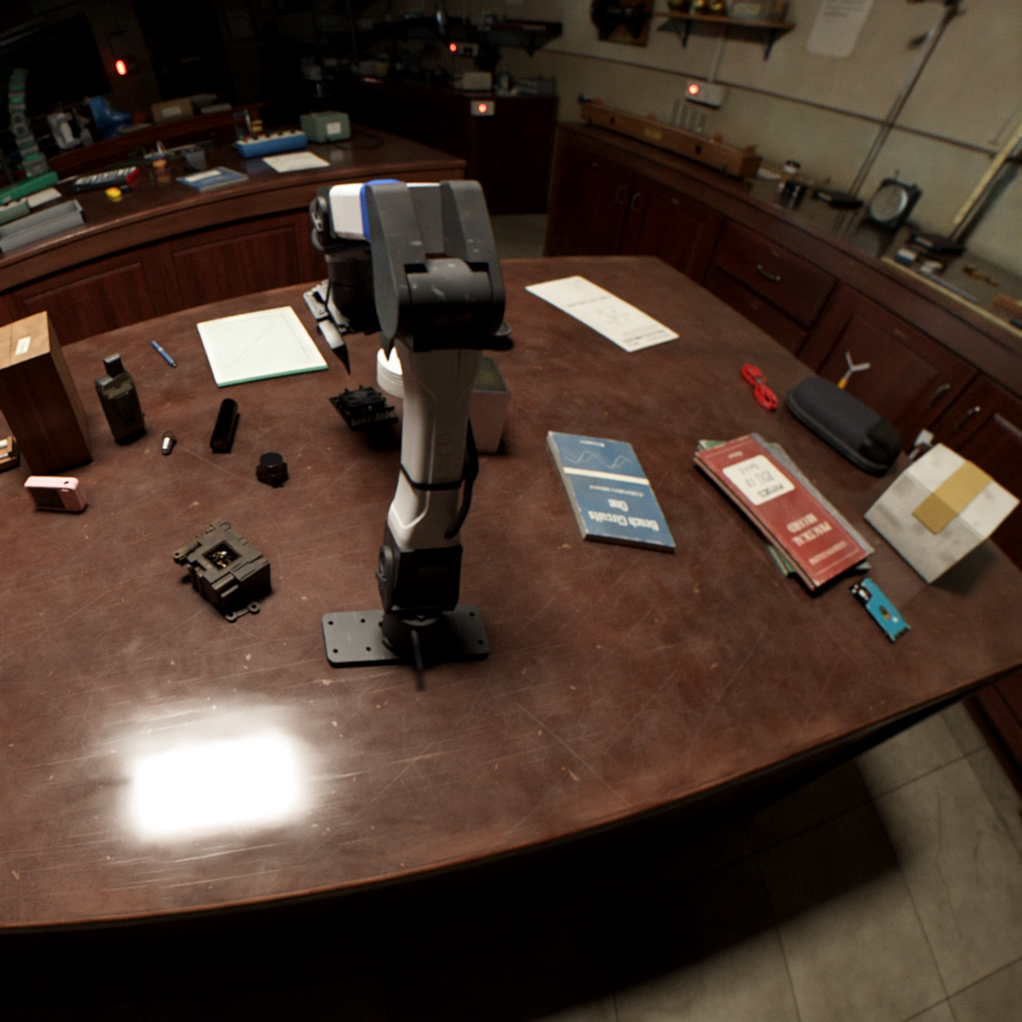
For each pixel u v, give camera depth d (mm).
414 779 500
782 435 399
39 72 5207
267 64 4277
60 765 666
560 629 492
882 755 554
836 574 298
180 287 1837
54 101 5615
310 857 510
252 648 642
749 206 640
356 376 796
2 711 735
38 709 715
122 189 1771
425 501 415
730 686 362
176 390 937
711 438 468
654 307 606
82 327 2004
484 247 251
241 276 1768
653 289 625
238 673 634
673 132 794
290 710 589
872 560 273
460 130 1972
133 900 558
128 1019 1262
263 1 3683
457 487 393
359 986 1095
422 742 513
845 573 297
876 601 258
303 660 609
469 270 266
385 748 527
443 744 502
